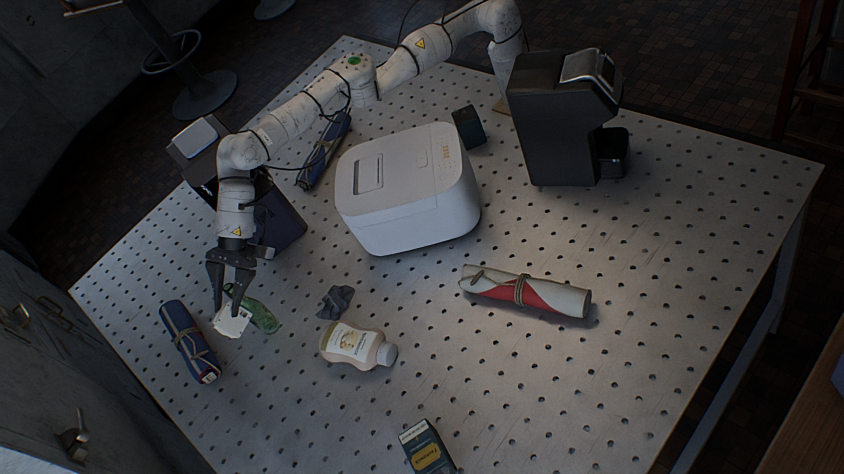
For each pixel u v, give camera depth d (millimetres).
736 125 2393
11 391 1162
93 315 1742
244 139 1158
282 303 1549
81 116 3922
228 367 1465
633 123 1536
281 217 1589
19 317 1906
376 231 1416
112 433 1410
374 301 1447
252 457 1304
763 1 2786
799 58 1834
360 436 1243
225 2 4504
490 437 1156
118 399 1697
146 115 3983
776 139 2106
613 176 1436
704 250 1256
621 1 3120
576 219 1407
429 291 1413
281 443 1291
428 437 1126
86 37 3738
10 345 1373
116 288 1783
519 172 1557
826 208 2049
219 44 4280
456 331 1323
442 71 1934
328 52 2230
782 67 2501
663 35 2857
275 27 4166
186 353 1459
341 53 2197
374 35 3687
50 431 1143
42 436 1097
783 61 2520
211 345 1526
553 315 1273
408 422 1228
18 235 3497
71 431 1146
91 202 3548
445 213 1383
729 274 1206
